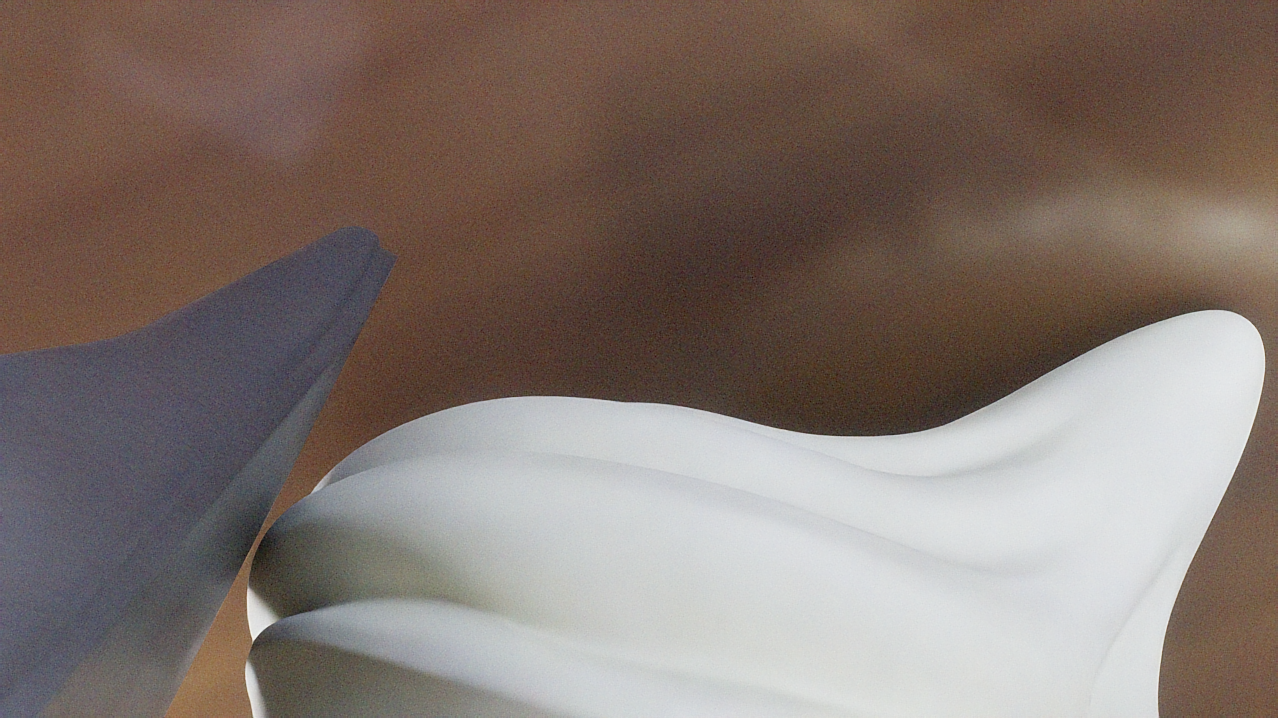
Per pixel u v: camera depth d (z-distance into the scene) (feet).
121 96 0.430
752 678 0.351
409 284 0.450
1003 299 0.452
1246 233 0.445
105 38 0.424
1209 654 0.496
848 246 0.446
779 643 0.352
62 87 0.429
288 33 0.424
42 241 0.445
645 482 0.361
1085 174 0.439
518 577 0.358
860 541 0.362
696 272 0.449
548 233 0.445
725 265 0.448
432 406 0.464
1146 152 0.436
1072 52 0.426
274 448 0.333
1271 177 0.439
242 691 0.501
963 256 0.447
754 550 0.353
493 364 0.459
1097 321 0.455
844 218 0.443
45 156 0.436
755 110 0.432
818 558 0.354
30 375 0.295
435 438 0.398
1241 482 0.474
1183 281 0.450
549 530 0.356
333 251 0.387
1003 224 0.444
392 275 0.449
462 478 0.365
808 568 0.353
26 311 0.453
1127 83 0.429
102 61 0.426
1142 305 0.453
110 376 0.306
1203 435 0.427
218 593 0.366
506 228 0.444
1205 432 0.428
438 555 0.363
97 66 0.427
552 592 0.356
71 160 0.436
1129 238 0.445
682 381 0.461
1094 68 0.428
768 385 0.462
